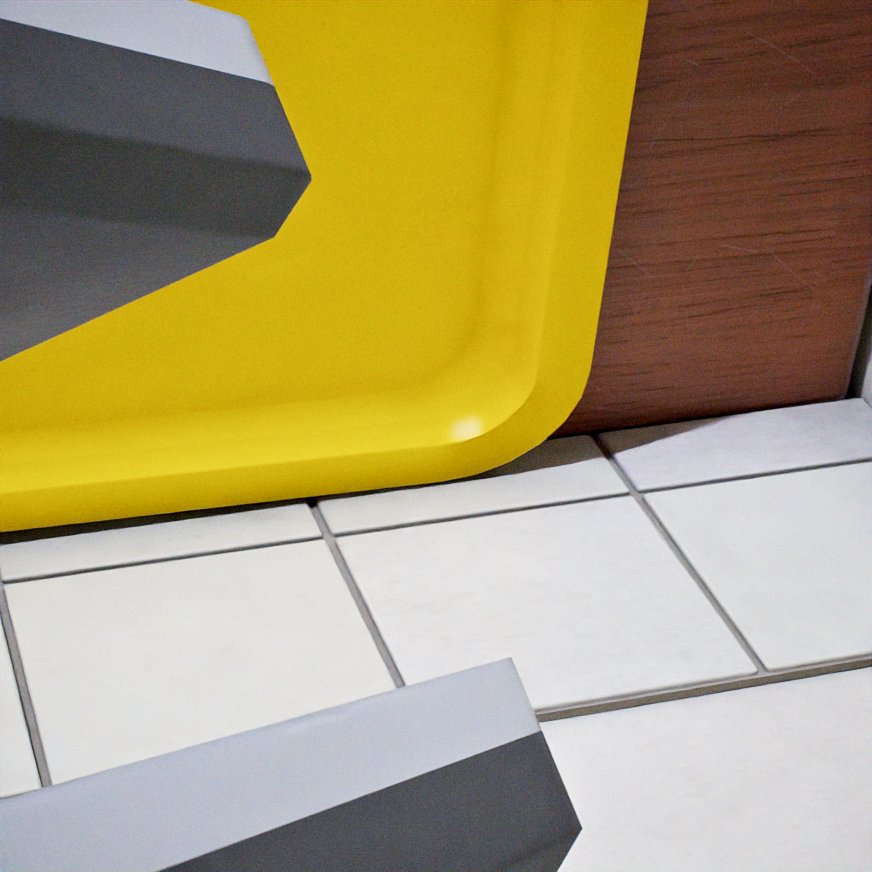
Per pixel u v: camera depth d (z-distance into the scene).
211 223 0.066
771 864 0.525
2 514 0.615
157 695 0.566
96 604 0.600
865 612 0.605
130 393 0.617
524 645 0.588
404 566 0.619
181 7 0.067
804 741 0.565
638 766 0.555
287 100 0.562
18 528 0.620
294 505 0.645
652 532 0.637
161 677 0.572
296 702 0.565
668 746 0.562
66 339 0.597
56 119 0.058
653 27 0.583
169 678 0.572
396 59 0.562
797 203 0.643
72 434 0.620
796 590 0.614
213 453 0.629
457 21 0.560
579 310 0.621
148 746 0.548
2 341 0.074
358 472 0.643
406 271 0.614
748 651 0.592
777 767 0.556
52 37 0.059
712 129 0.614
